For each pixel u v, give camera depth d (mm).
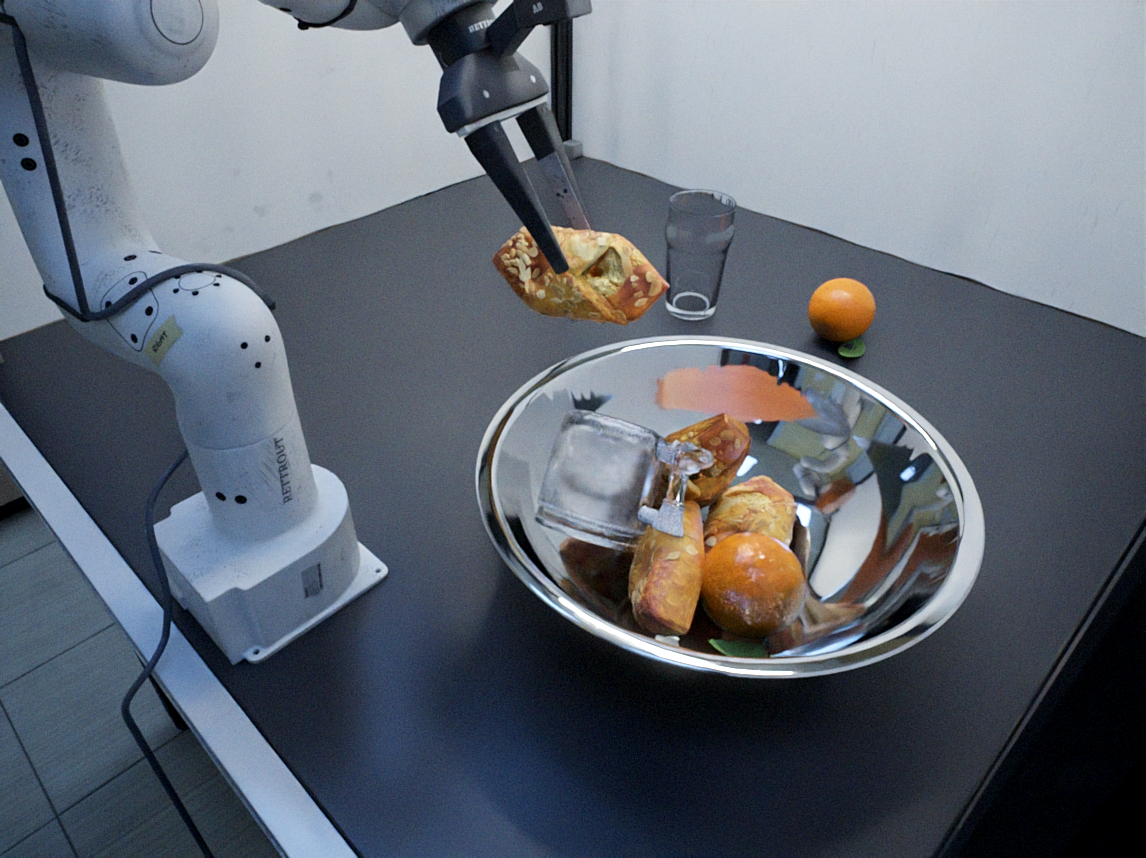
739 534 590
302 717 568
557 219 1287
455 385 905
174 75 418
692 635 619
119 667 1519
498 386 904
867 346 978
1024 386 910
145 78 411
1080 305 1041
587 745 552
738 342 764
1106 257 996
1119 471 791
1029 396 894
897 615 549
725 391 770
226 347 498
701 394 773
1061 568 687
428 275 1125
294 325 1011
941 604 507
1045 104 969
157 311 497
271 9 1055
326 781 530
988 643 623
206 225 1115
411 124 1294
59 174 502
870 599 608
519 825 508
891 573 615
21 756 1373
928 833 505
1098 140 947
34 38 411
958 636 628
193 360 496
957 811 517
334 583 634
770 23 1162
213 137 1070
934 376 926
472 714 571
